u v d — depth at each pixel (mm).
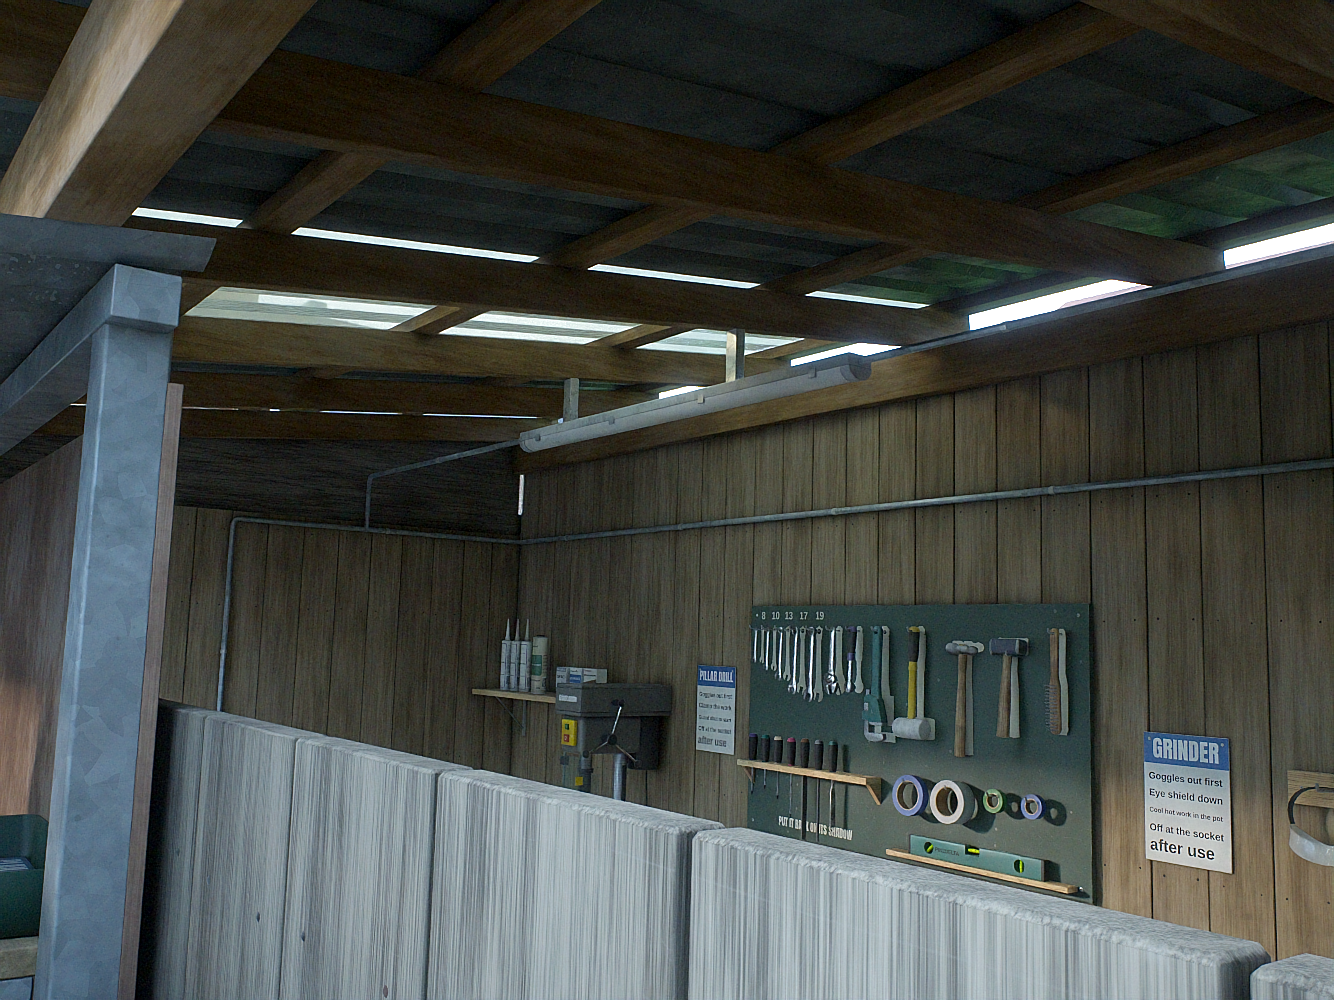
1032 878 3002
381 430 5005
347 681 4847
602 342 3845
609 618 4749
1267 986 191
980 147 2223
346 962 483
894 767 3447
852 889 266
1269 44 1474
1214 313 2762
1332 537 2547
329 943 498
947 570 3385
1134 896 2834
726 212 2017
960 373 3357
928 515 3461
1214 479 2771
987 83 1796
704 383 4008
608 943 337
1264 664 2637
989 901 238
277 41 905
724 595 4180
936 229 2307
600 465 4909
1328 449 2570
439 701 5084
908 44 1747
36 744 966
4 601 1182
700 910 307
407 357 3358
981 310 3544
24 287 786
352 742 536
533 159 1759
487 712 5217
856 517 3696
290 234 2345
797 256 2957
